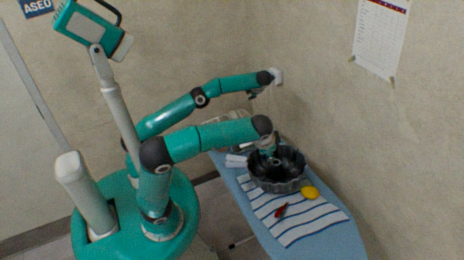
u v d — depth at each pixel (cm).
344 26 115.1
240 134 79.5
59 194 210.8
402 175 112.9
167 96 201.6
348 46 116.9
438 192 98.9
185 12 176.3
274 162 135.2
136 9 165.3
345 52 119.6
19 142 179.5
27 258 221.7
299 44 147.3
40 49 157.1
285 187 124.9
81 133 192.5
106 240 115.4
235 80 127.9
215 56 199.2
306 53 144.4
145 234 113.0
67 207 219.6
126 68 180.9
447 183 94.3
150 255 109.6
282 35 159.0
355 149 134.5
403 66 96.3
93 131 194.9
